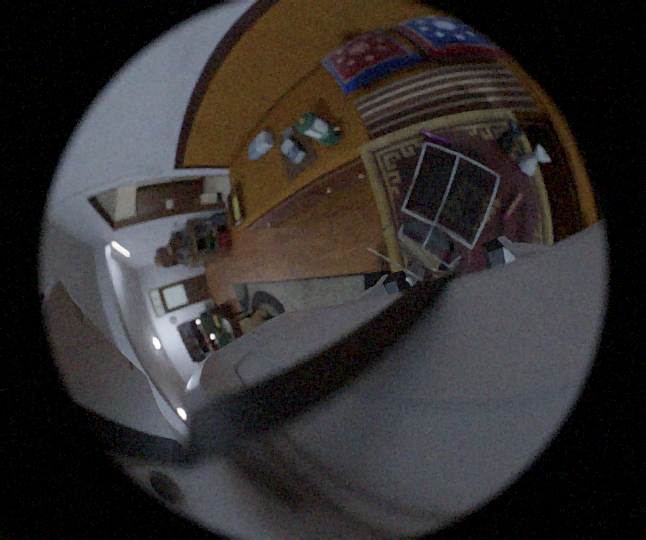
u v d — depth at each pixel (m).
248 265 2.382
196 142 0.731
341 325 0.052
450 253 0.227
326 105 0.528
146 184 2.117
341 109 0.499
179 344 4.162
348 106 0.475
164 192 2.647
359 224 1.101
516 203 0.167
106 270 0.971
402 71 0.263
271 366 0.051
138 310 2.480
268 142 0.774
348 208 1.119
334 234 1.255
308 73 0.479
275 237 1.748
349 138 0.536
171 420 1.212
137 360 1.185
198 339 4.783
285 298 1.909
